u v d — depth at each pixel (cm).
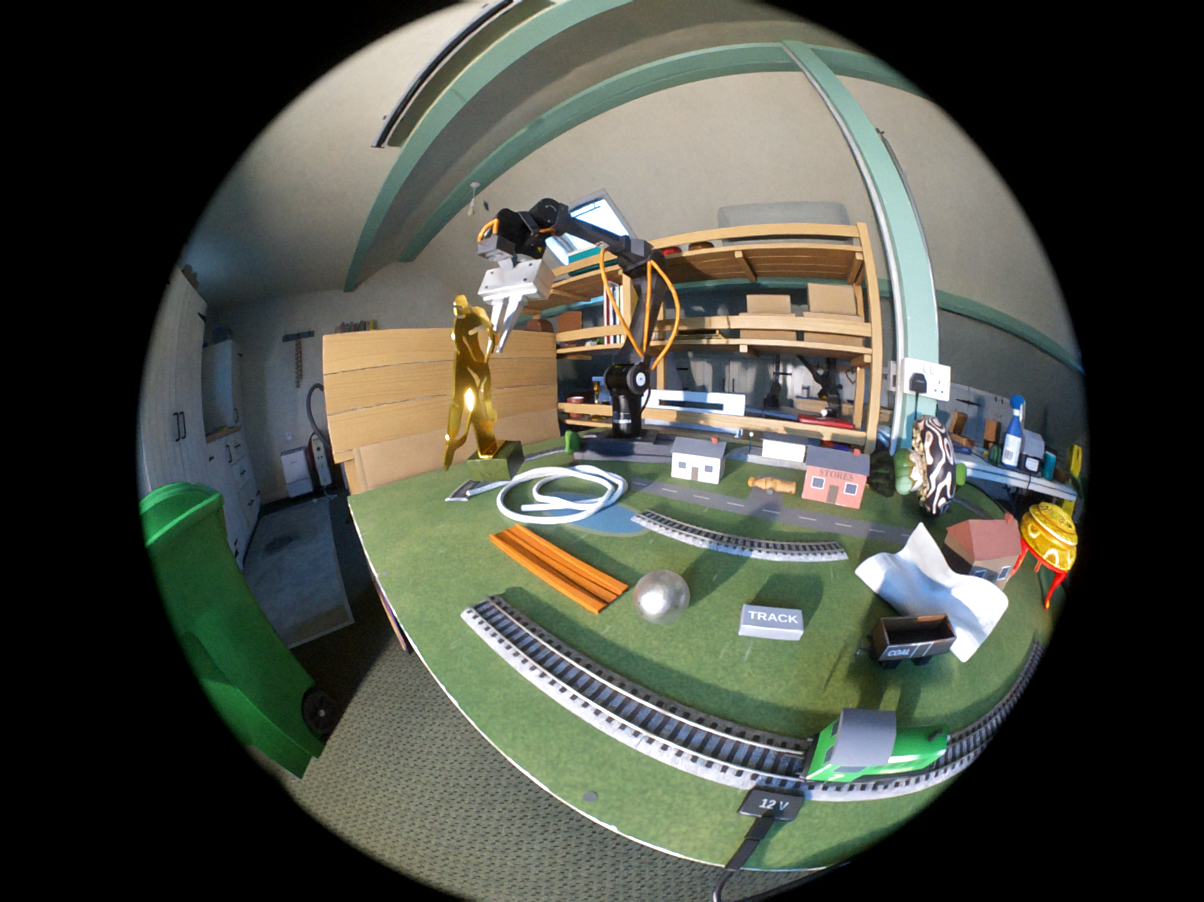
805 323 68.6
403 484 47.9
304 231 76.9
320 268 135.3
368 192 81.1
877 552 23.6
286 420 175.4
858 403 82.6
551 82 53.7
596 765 9.0
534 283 37.3
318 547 119.5
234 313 84.4
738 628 18.5
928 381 40.8
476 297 325.0
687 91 64.2
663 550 30.0
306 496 189.0
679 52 34.6
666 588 18.8
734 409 94.5
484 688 13.4
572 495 44.8
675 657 16.6
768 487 42.7
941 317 111.4
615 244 50.7
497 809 26.7
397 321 268.5
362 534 29.3
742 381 298.2
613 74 55.3
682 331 97.4
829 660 13.3
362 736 32.5
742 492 44.0
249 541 93.6
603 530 34.5
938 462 22.5
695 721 11.2
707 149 101.0
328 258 128.0
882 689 8.9
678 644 17.8
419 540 30.1
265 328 129.4
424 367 80.4
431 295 295.6
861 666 11.6
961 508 26.2
